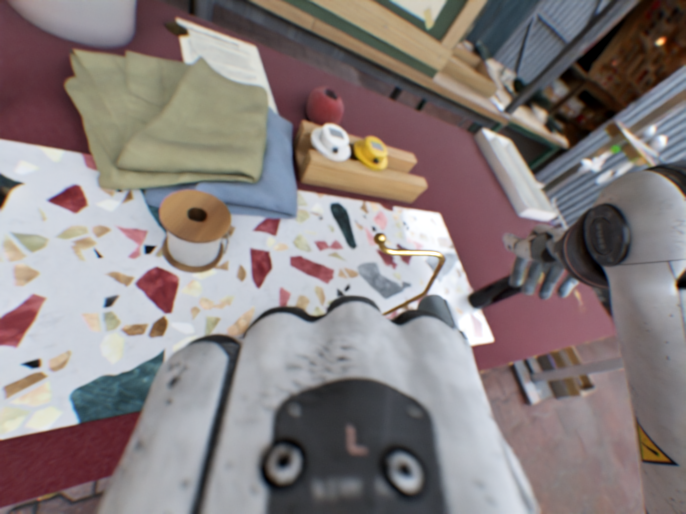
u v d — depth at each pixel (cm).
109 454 20.6
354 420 5.1
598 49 416.9
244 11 69.5
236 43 50.9
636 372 16.2
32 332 21.5
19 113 28.4
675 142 254.3
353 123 57.5
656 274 14.7
